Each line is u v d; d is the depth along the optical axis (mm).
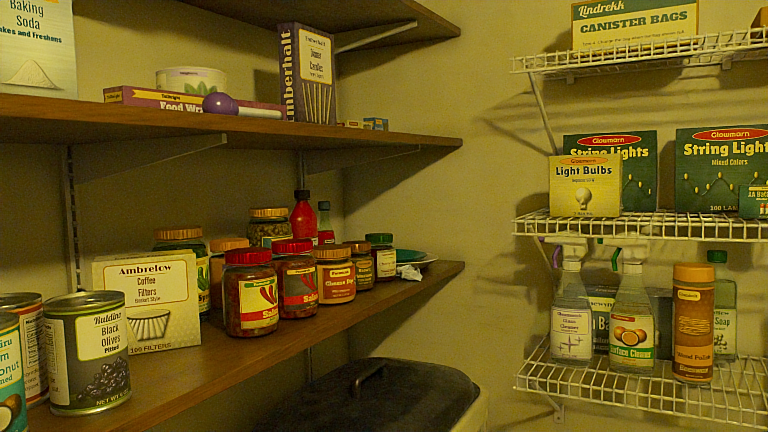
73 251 855
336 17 1165
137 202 970
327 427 997
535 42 1284
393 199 1492
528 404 1364
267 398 1285
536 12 1277
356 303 996
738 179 1017
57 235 845
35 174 815
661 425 1226
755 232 1114
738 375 1149
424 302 1474
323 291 980
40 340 594
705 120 1138
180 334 769
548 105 1282
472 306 1411
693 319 977
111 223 926
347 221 1566
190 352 749
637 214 1112
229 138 808
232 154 1175
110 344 572
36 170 816
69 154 853
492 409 1409
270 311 812
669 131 1170
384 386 1162
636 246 1025
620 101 1210
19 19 516
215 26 1128
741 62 1101
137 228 970
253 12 1111
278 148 1200
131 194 959
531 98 1298
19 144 795
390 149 1255
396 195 1486
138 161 770
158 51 1005
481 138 1363
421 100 1429
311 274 901
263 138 832
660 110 1175
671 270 1191
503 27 1315
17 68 515
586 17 1031
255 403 1248
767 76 1083
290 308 888
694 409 1192
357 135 929
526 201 1324
